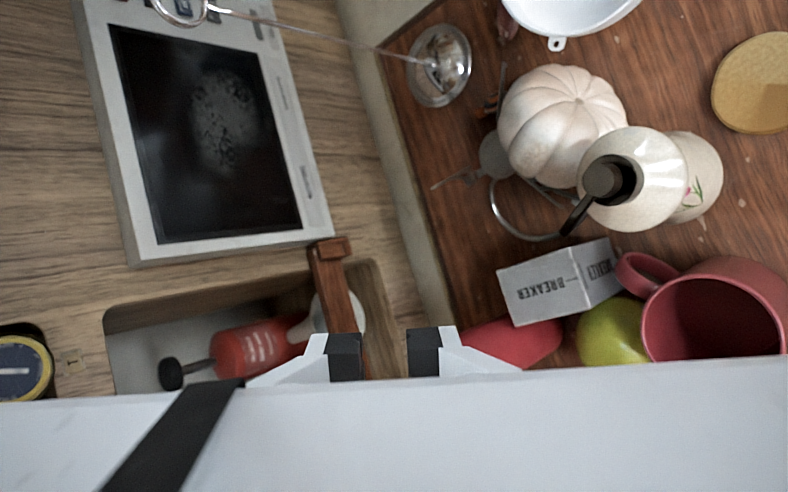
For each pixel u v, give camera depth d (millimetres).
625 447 72
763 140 370
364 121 626
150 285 387
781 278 368
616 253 449
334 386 96
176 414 82
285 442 79
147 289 385
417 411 85
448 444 76
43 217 350
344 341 138
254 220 438
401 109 598
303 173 495
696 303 406
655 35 411
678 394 85
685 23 396
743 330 387
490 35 510
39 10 388
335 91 604
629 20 423
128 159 377
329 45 620
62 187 363
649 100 418
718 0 380
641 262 412
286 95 509
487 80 518
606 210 323
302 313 657
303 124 515
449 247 571
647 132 309
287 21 580
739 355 388
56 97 378
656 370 93
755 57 357
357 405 88
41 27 385
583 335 406
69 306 345
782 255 370
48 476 74
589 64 448
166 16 324
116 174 377
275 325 616
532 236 498
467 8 525
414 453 74
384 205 607
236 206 429
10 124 352
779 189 367
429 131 574
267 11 524
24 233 339
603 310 402
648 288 355
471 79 530
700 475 66
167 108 410
